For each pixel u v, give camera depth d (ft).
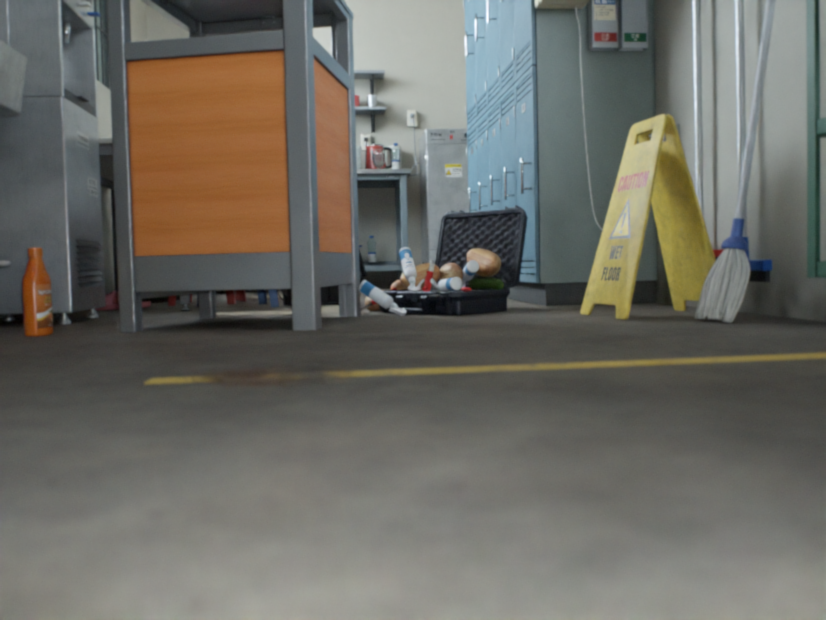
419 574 1.457
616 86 9.989
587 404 3.134
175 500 1.960
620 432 2.611
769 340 5.317
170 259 7.317
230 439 2.650
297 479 2.132
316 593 1.382
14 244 8.586
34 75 8.512
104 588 1.421
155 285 7.354
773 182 7.424
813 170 6.134
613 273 7.799
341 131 8.416
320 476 2.157
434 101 19.666
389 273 19.784
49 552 1.610
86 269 9.235
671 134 7.627
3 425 2.976
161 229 7.313
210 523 1.777
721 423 2.708
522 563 1.498
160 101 7.242
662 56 9.824
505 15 11.281
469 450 2.415
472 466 2.224
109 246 15.282
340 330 7.016
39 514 1.866
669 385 3.547
